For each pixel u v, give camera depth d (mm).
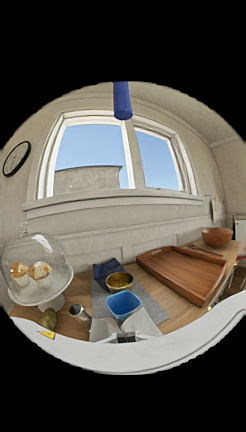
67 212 427
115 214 511
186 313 157
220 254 371
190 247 607
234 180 842
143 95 314
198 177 773
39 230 376
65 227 429
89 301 257
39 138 263
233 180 867
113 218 509
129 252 544
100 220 488
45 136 272
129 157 598
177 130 642
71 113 300
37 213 353
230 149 574
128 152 595
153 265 470
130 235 537
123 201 503
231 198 1042
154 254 576
